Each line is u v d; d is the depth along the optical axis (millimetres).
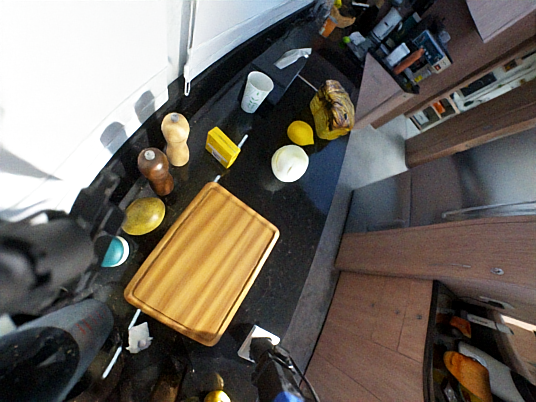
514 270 587
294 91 659
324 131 606
